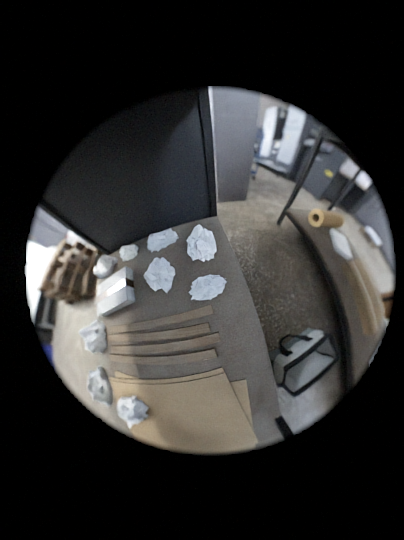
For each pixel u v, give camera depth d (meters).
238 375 0.252
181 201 0.473
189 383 0.241
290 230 0.831
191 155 0.266
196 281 0.400
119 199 0.323
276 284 0.625
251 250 0.759
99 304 0.352
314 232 0.538
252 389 0.216
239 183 0.859
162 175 0.314
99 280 0.791
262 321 0.537
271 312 0.552
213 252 0.457
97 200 0.262
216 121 0.298
